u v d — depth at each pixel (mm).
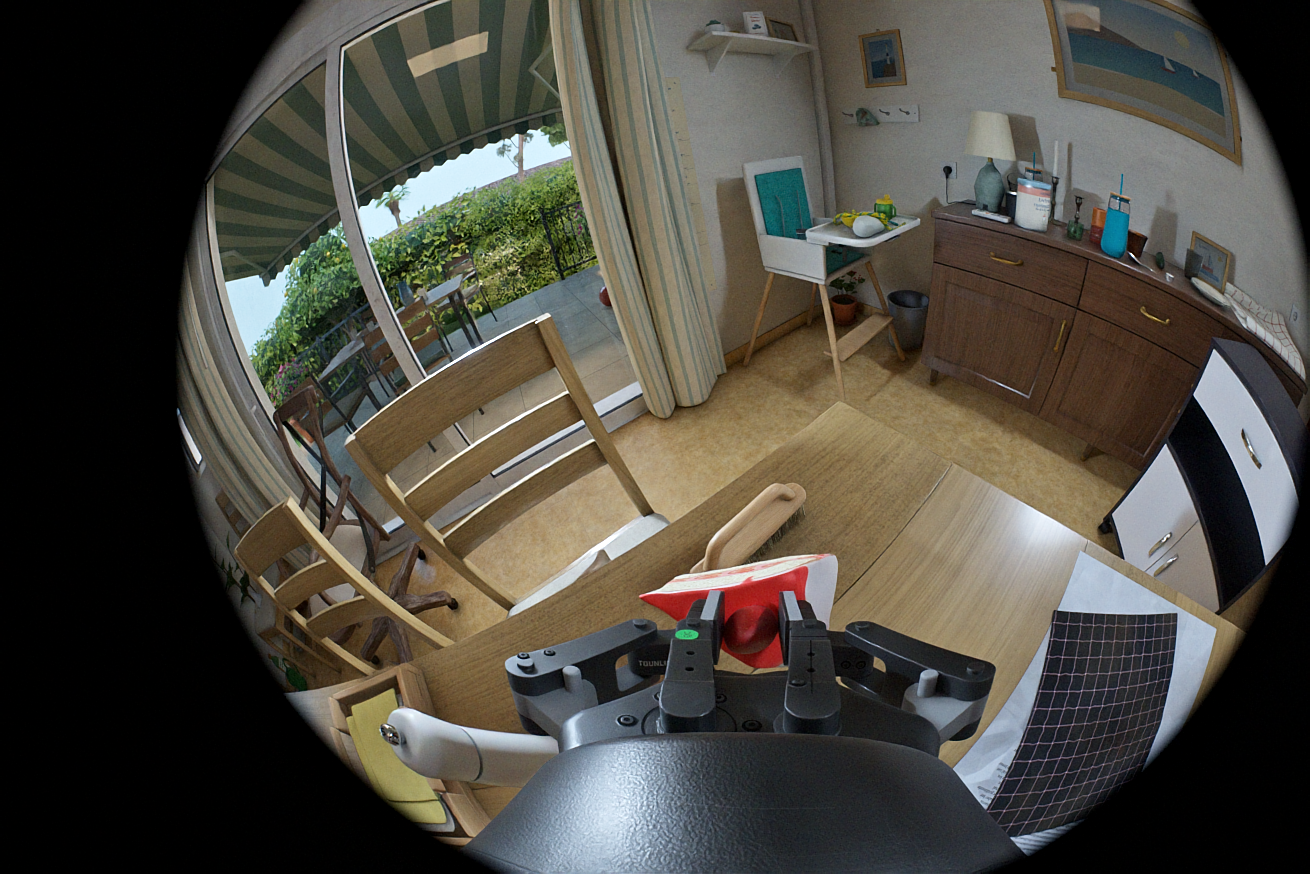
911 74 1172
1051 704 99
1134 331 635
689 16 1004
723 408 1625
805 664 68
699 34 1074
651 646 90
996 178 996
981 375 1239
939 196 1430
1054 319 895
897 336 1653
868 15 1104
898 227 1157
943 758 104
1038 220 826
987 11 697
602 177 994
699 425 1550
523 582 928
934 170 1378
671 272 1250
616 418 1589
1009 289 998
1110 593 150
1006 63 807
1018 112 905
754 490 364
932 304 1299
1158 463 476
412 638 606
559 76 755
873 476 353
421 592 800
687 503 1206
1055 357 932
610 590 275
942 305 1264
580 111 805
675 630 103
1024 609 187
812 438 415
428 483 384
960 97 1069
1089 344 804
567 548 1061
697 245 1395
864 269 2030
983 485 309
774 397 1641
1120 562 168
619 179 1165
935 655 67
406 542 994
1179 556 270
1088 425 880
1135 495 552
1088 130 694
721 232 1576
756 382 1756
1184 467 361
